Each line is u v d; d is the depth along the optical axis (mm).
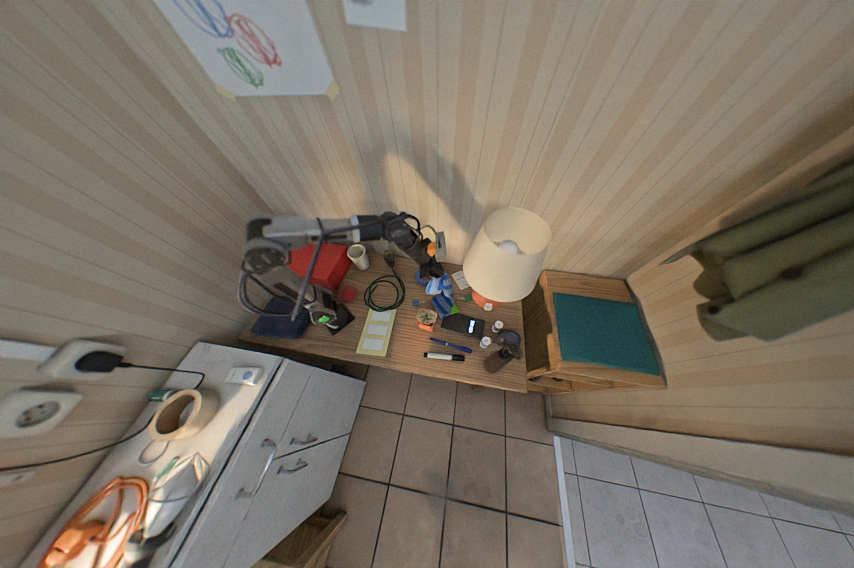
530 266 474
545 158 472
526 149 463
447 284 659
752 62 311
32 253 354
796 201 291
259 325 679
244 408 506
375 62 382
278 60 403
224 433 479
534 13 307
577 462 1079
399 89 410
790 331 328
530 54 342
